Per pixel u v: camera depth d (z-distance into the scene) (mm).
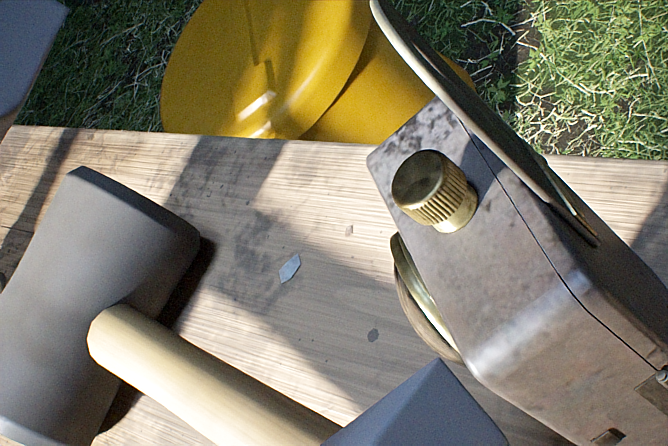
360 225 371
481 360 175
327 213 386
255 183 424
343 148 397
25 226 540
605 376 185
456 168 185
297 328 367
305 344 361
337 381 343
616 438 201
